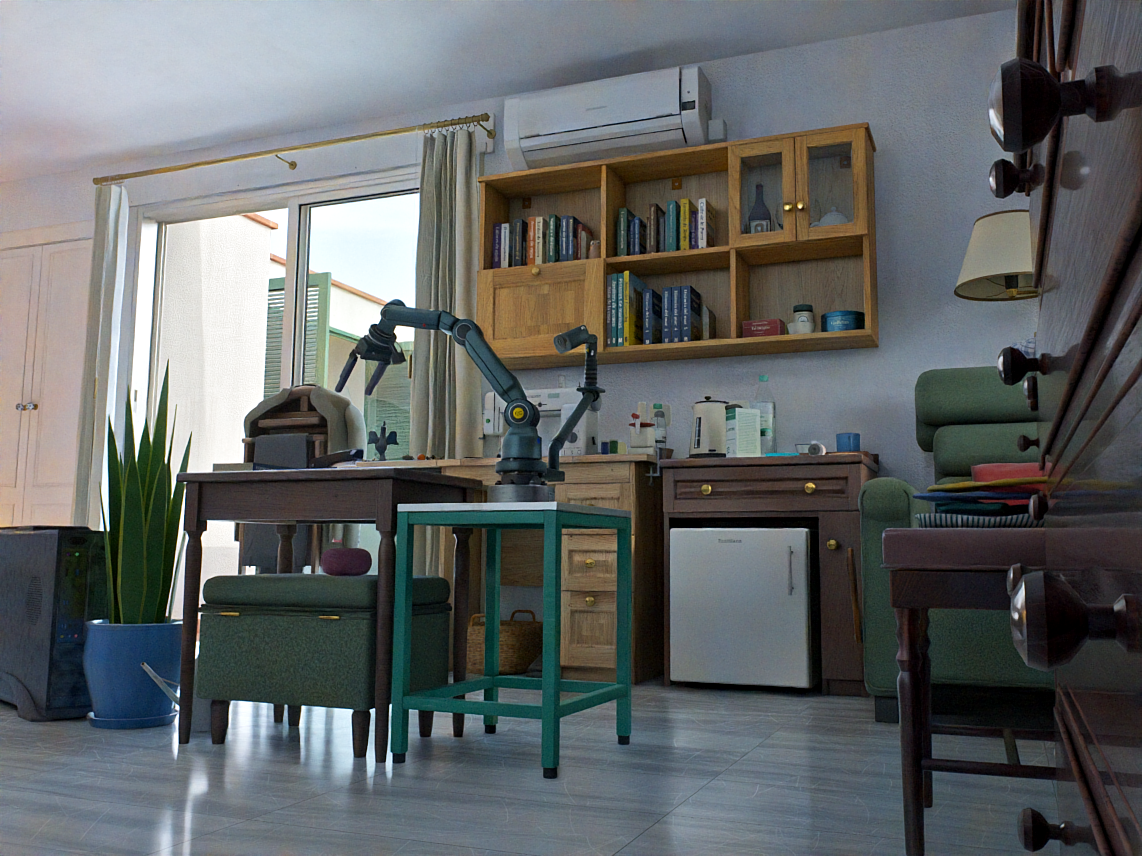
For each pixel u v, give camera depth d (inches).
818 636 132.84
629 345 151.05
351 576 92.19
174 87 180.31
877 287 147.46
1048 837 32.69
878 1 146.18
